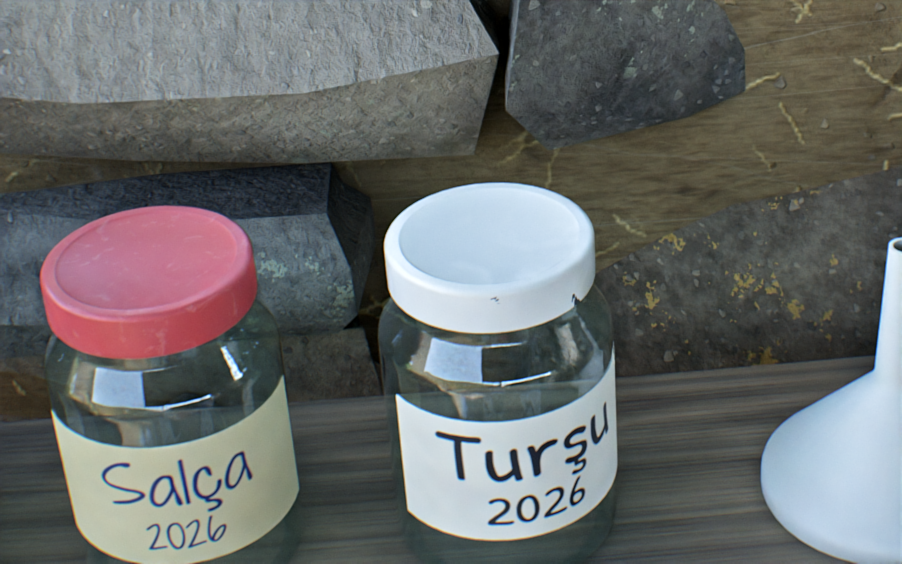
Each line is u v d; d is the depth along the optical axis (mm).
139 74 715
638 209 826
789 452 703
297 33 724
